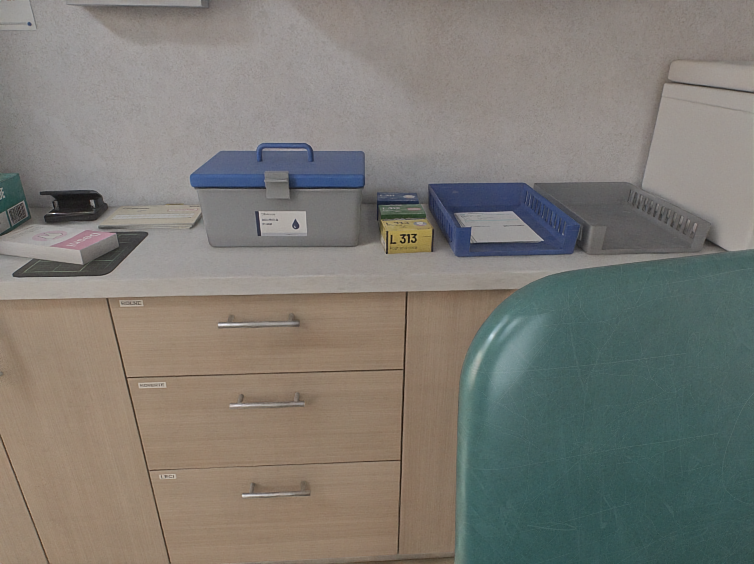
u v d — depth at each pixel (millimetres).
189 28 1195
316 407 1125
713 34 1274
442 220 1176
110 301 989
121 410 1096
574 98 1317
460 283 999
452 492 1258
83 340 1021
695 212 1177
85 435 1117
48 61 1205
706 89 1135
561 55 1272
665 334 489
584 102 1323
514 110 1320
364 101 1287
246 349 1053
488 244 1117
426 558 1442
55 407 1082
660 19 1252
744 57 1302
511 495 477
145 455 1151
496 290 1033
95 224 1224
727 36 1278
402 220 1113
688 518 545
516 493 477
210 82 1246
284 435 1152
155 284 959
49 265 998
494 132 1340
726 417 530
